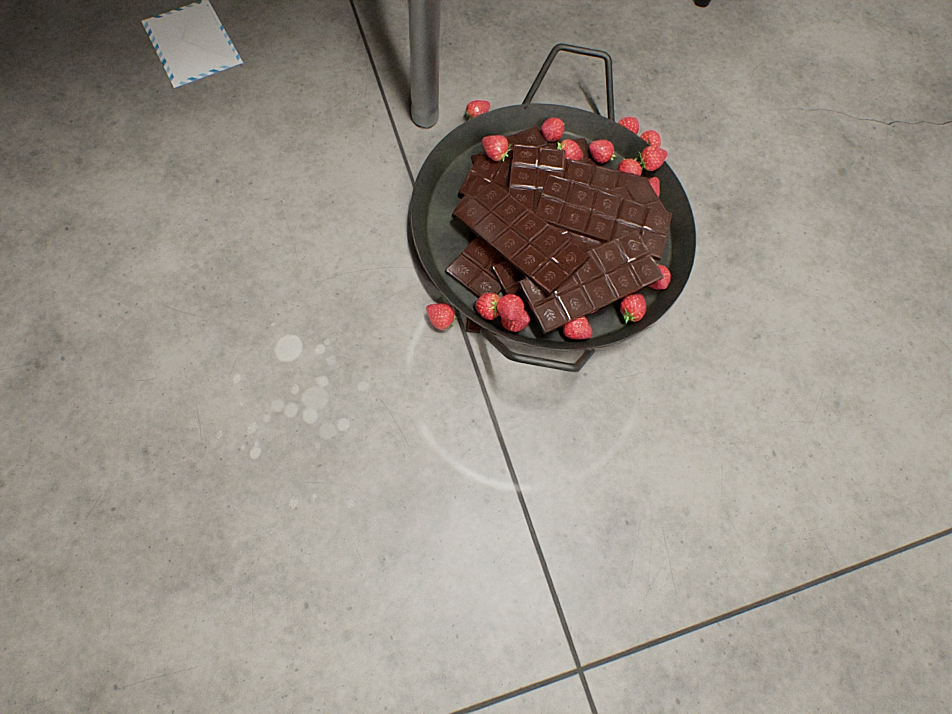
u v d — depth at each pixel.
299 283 0.886
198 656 0.706
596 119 0.979
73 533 0.749
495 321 0.868
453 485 0.792
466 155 0.968
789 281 0.924
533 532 0.775
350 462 0.797
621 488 0.800
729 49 1.093
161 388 0.821
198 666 0.702
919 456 0.833
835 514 0.799
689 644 0.735
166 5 1.072
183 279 0.880
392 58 1.049
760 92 1.059
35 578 0.728
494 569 0.757
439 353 0.857
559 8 1.110
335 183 0.951
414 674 0.710
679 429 0.832
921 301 0.922
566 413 0.834
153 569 0.738
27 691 0.684
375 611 0.733
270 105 1.001
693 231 0.911
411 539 0.765
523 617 0.738
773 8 1.137
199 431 0.802
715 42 1.097
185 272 0.885
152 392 0.818
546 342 0.856
